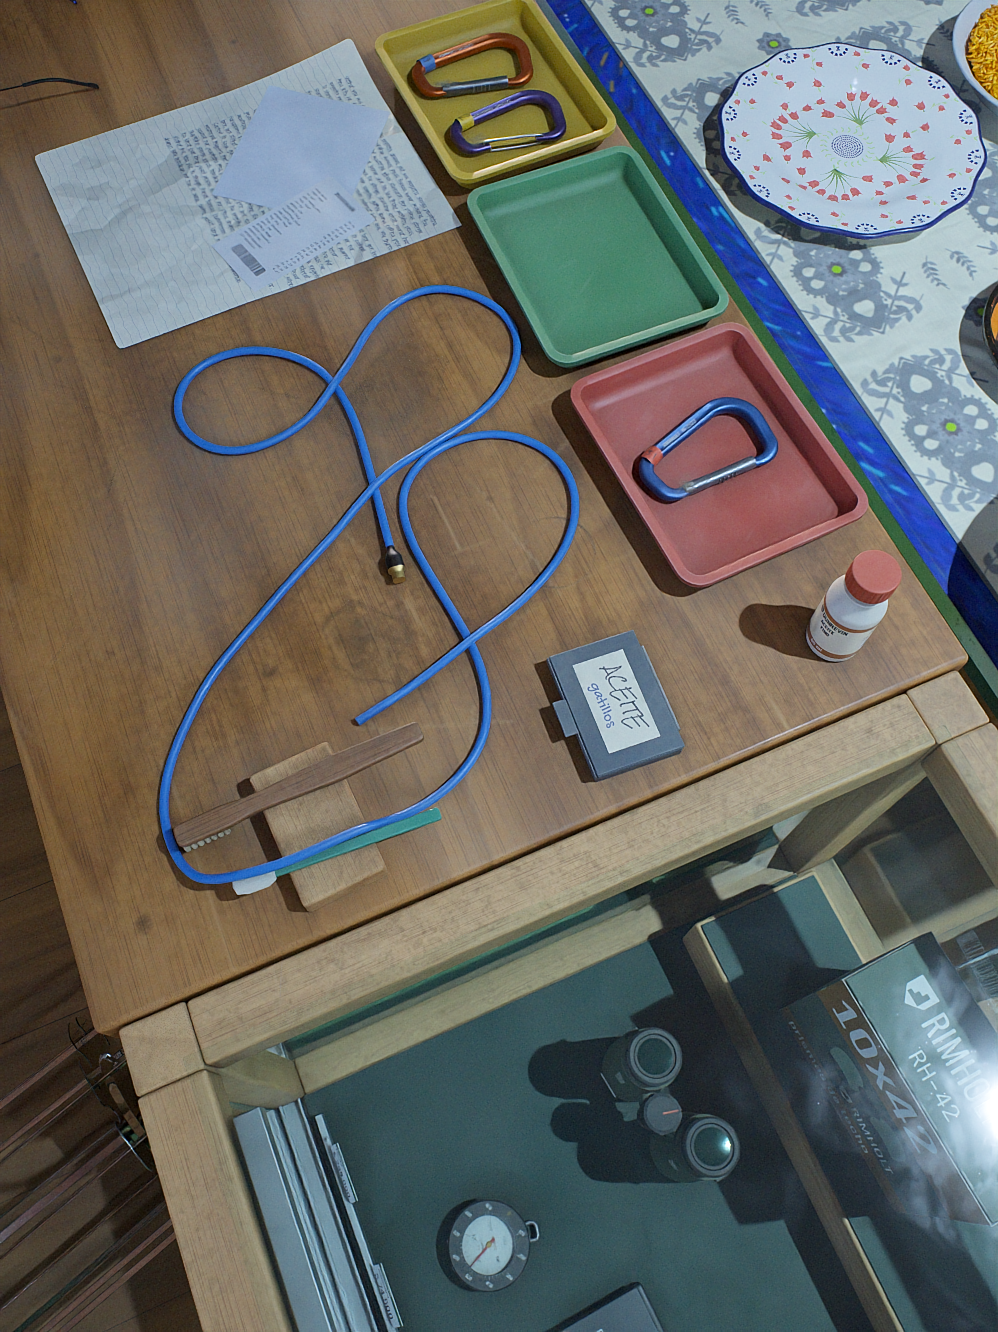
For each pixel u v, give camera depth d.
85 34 0.952
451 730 0.697
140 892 0.655
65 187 0.879
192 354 0.815
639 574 0.743
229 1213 0.588
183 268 0.846
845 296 1.036
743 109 1.104
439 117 0.910
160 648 0.719
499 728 0.698
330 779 0.657
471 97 0.919
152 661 0.716
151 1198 1.417
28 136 0.903
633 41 1.174
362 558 0.747
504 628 0.726
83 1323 1.361
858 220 1.046
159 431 0.787
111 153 0.894
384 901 0.654
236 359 0.813
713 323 0.829
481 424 0.791
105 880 0.658
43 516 0.759
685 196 1.086
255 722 0.699
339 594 0.736
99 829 0.671
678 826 0.674
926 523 0.938
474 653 0.712
